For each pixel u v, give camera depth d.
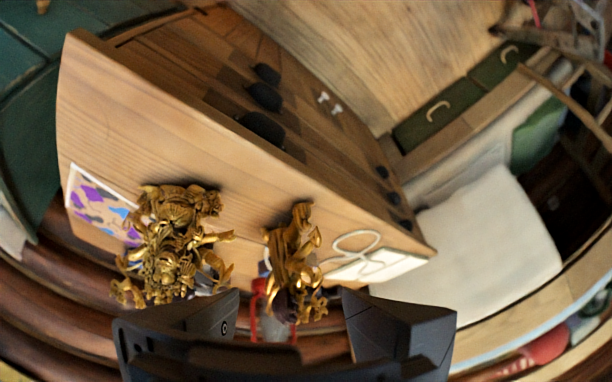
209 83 0.280
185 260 0.199
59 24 0.171
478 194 1.198
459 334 0.524
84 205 0.270
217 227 0.346
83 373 0.165
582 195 0.681
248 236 0.377
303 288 0.248
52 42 0.157
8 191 0.123
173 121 0.193
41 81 0.153
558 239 0.786
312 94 0.676
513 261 1.023
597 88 0.322
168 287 0.162
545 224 0.929
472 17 0.754
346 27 0.851
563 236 0.750
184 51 0.276
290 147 0.347
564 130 0.741
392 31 0.864
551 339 0.251
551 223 0.874
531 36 0.497
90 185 0.236
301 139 0.401
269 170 0.259
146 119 0.185
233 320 0.100
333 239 0.420
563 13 0.479
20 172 0.163
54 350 0.147
